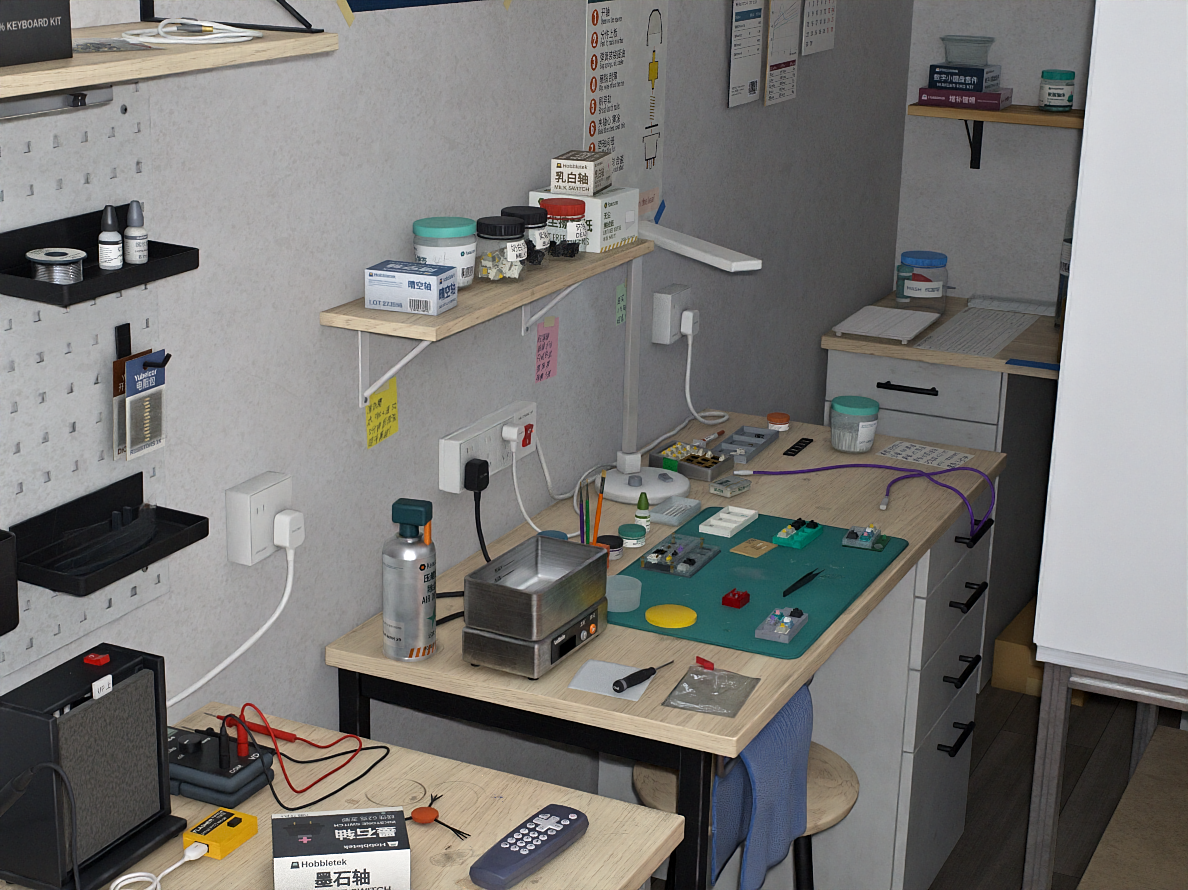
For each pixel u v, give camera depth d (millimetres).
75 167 1849
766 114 3590
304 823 1826
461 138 2562
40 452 1864
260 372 2219
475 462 2636
